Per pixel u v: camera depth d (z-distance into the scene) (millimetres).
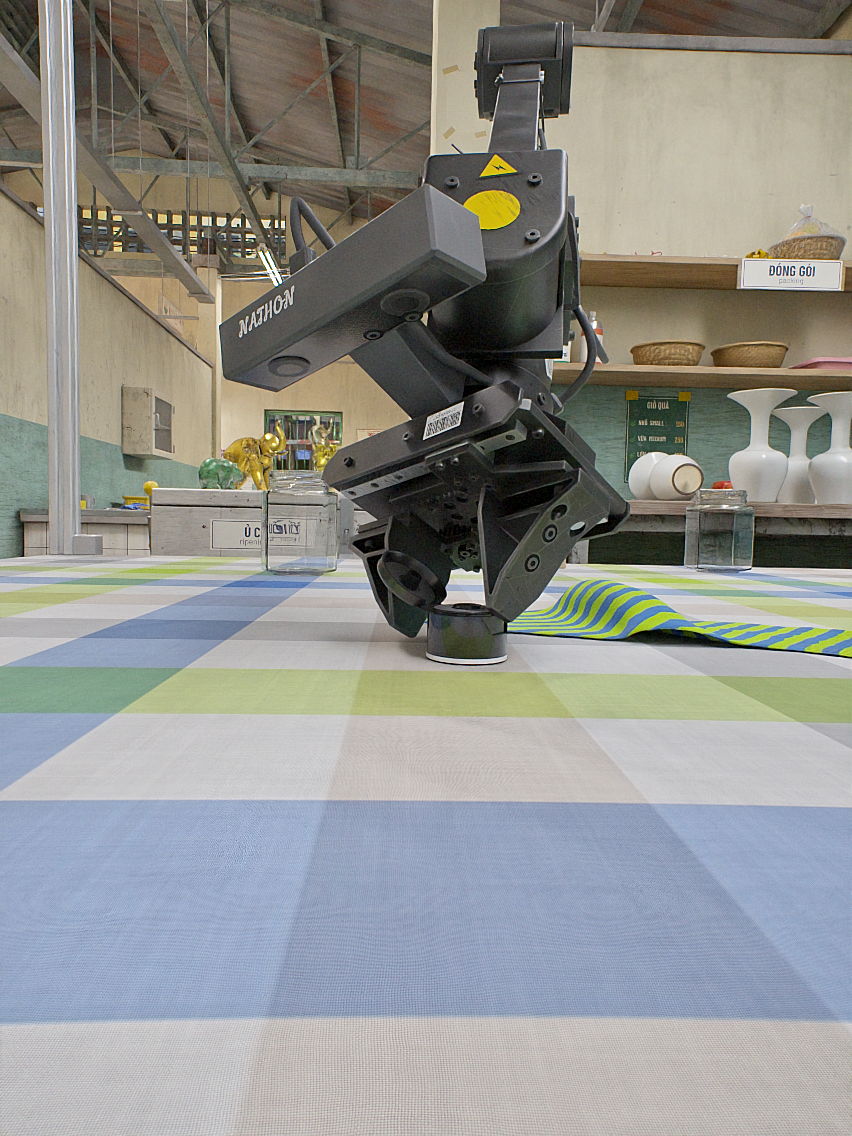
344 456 348
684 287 2486
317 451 1993
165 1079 77
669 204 2487
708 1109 75
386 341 309
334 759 177
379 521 360
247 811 145
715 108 2478
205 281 7711
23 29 8384
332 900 112
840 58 2489
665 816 147
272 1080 77
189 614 431
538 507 295
